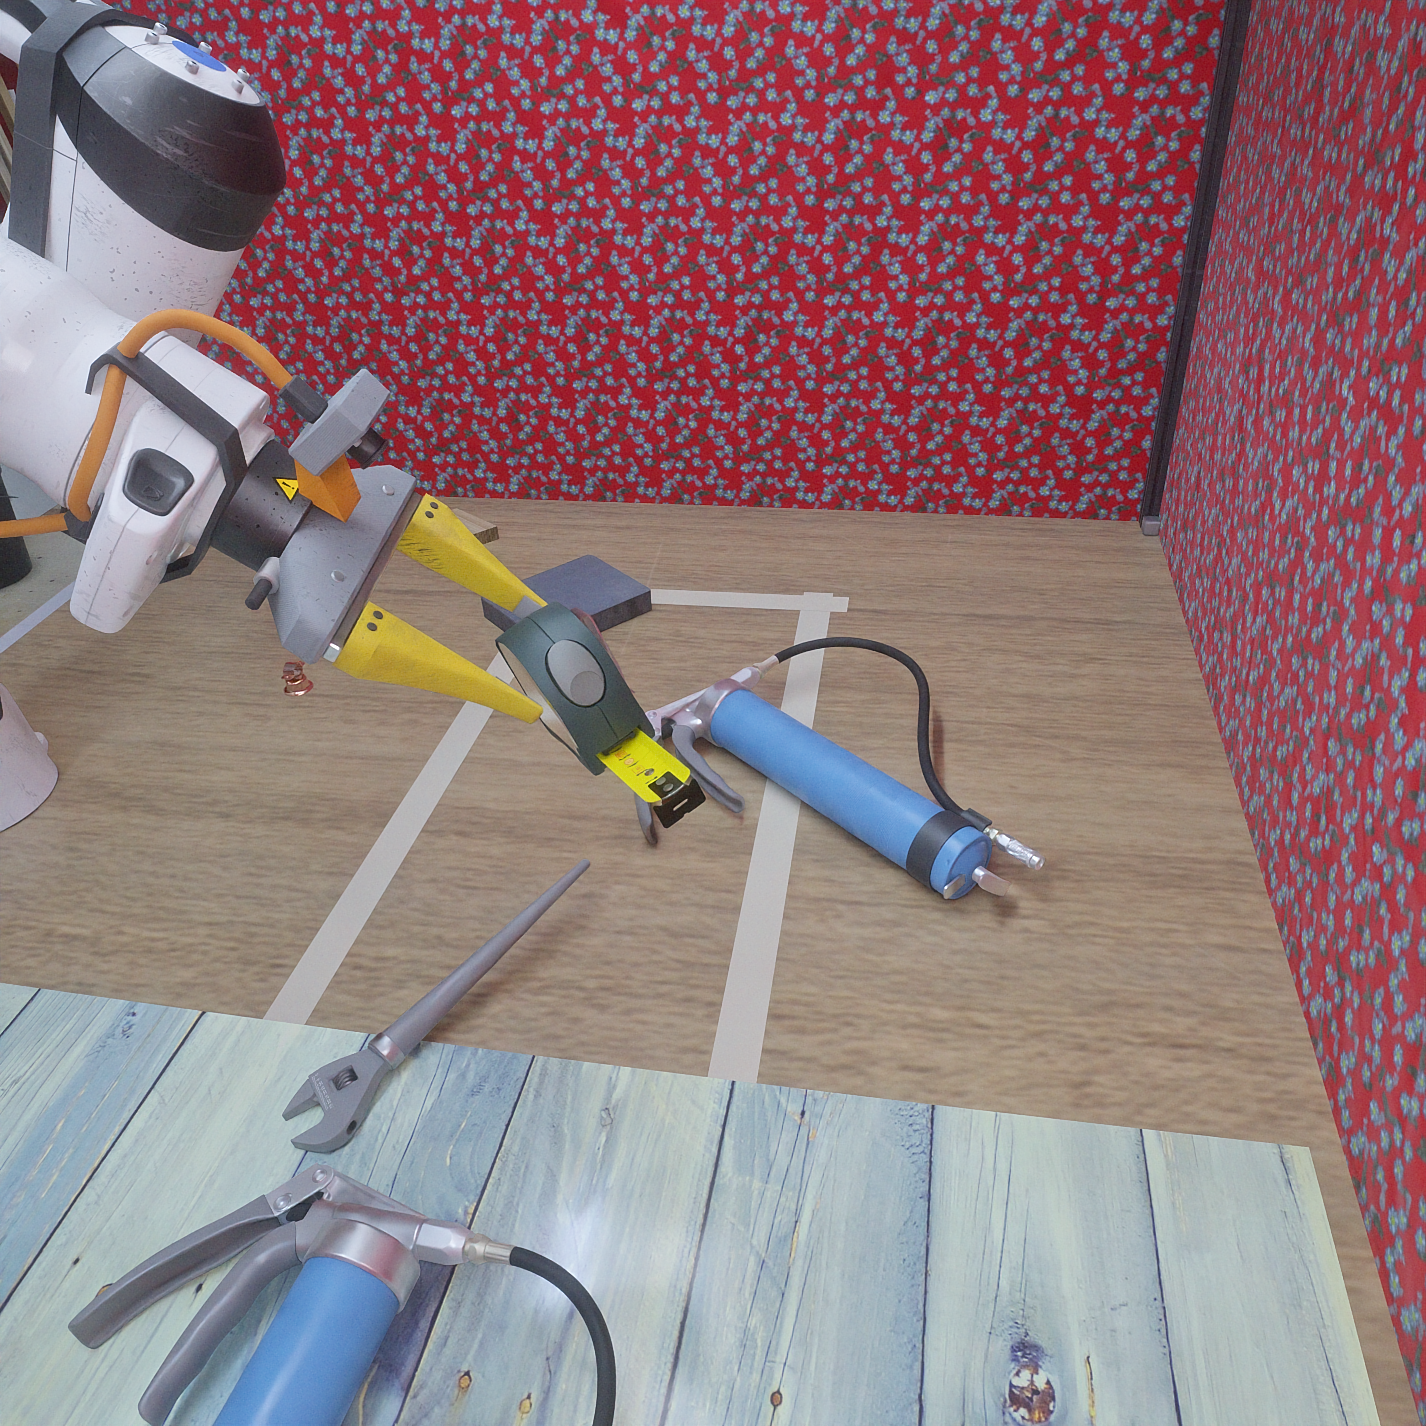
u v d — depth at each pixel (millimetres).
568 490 1509
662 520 1453
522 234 1324
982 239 1236
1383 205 708
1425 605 618
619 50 1193
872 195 1231
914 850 856
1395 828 639
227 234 500
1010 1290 616
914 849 856
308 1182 657
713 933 854
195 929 882
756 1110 720
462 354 1424
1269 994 779
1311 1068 727
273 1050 776
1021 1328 599
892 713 1078
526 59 1214
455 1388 587
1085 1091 723
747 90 1193
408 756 1058
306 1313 565
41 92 456
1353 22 776
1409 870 617
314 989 825
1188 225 1189
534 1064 758
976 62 1139
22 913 905
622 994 809
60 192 469
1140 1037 755
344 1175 660
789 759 949
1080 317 1264
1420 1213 571
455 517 562
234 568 1400
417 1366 597
